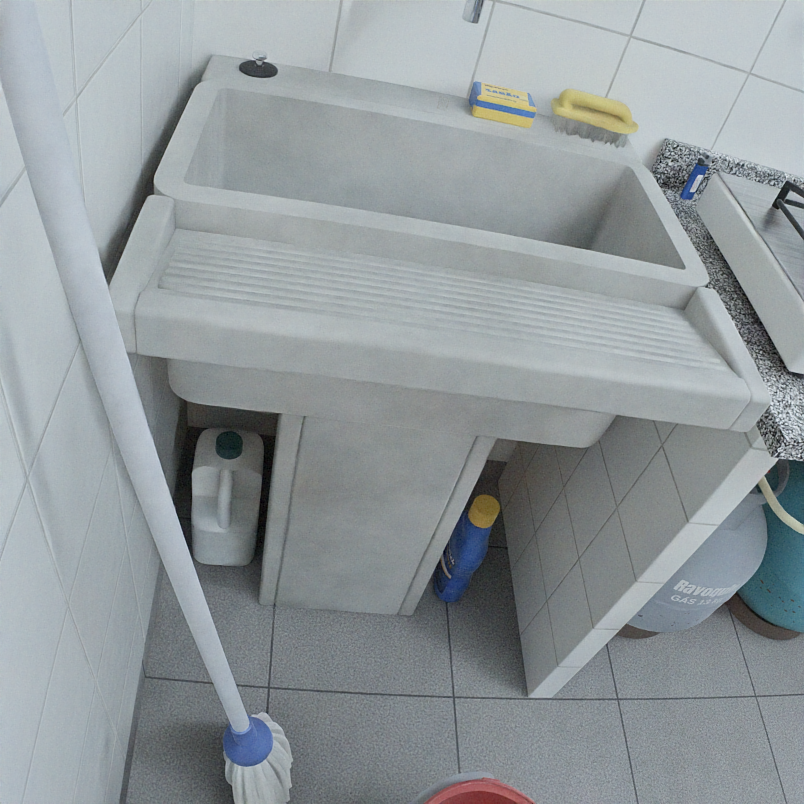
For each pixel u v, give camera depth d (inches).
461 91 38.49
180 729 45.00
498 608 56.48
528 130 37.18
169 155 28.11
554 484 52.24
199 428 58.76
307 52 36.53
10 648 19.00
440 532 45.68
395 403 35.39
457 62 37.22
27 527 19.91
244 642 50.15
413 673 51.31
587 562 45.29
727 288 35.37
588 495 46.40
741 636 59.25
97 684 31.31
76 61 18.49
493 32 35.99
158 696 46.13
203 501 50.61
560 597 48.66
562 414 36.36
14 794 19.65
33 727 21.51
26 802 20.87
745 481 32.22
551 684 49.94
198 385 34.00
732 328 28.42
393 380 24.33
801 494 52.97
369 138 35.73
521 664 53.54
